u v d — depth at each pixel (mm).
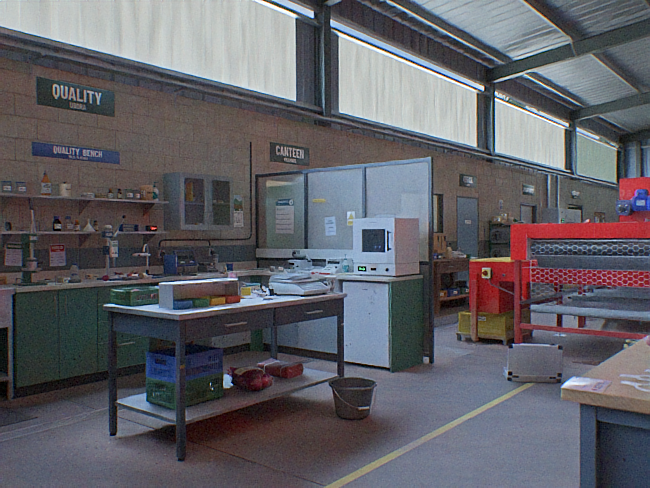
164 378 3790
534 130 15611
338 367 4670
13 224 5400
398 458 3520
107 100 6106
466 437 3879
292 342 6514
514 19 11046
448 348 6941
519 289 6645
